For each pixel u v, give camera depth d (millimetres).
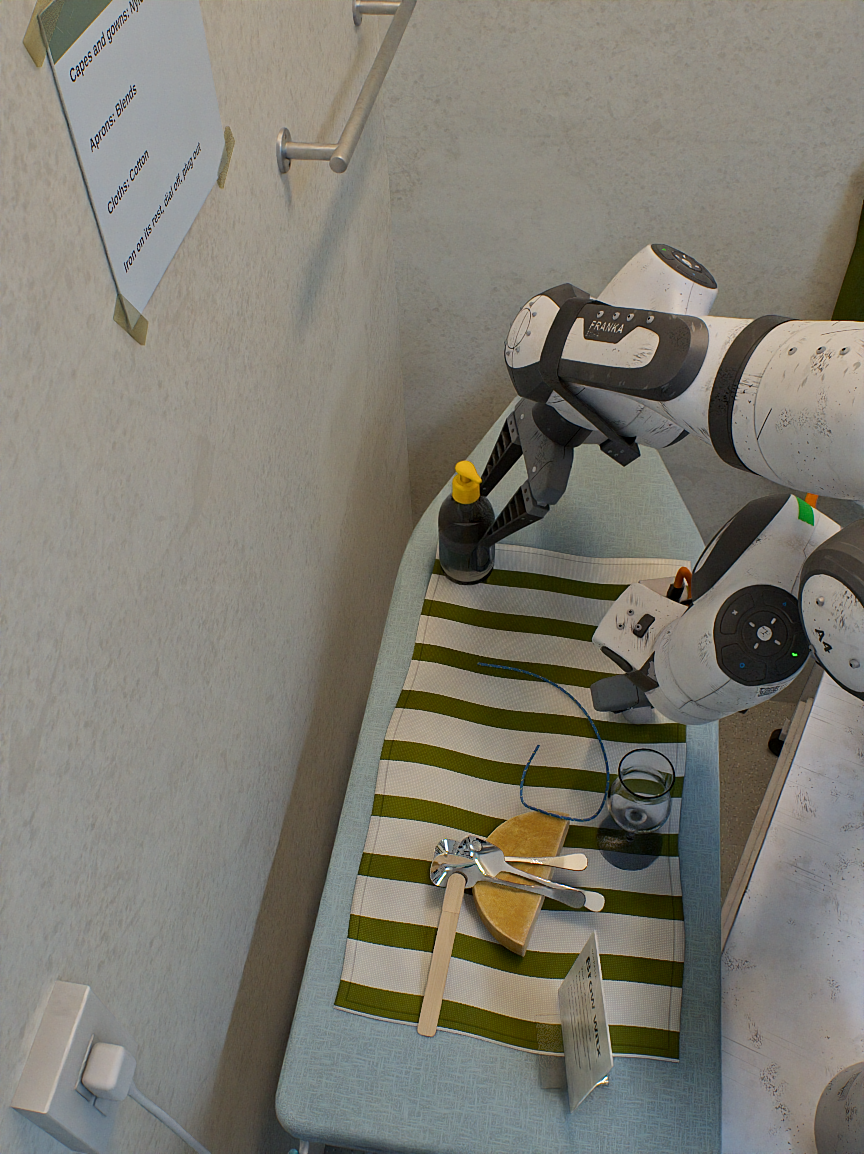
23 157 508
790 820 1126
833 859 1095
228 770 944
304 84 961
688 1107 846
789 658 722
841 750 1179
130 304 641
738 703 760
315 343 1097
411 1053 882
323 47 1010
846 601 534
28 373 536
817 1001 1002
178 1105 889
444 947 921
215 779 909
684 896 963
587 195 1354
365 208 1263
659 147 1289
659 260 896
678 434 890
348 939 947
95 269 596
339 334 1198
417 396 1662
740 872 1683
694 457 1667
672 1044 878
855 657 538
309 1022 901
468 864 948
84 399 600
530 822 987
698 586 808
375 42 1224
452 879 947
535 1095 857
